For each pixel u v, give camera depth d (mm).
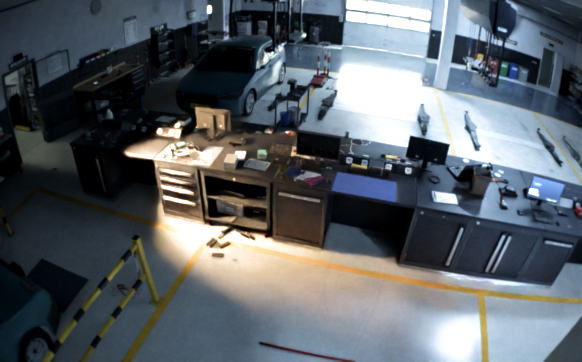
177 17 11394
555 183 3655
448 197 4075
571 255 4266
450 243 4086
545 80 14909
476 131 8281
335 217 5152
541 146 7887
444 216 3903
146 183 5894
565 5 4022
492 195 4140
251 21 15796
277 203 4495
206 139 5143
